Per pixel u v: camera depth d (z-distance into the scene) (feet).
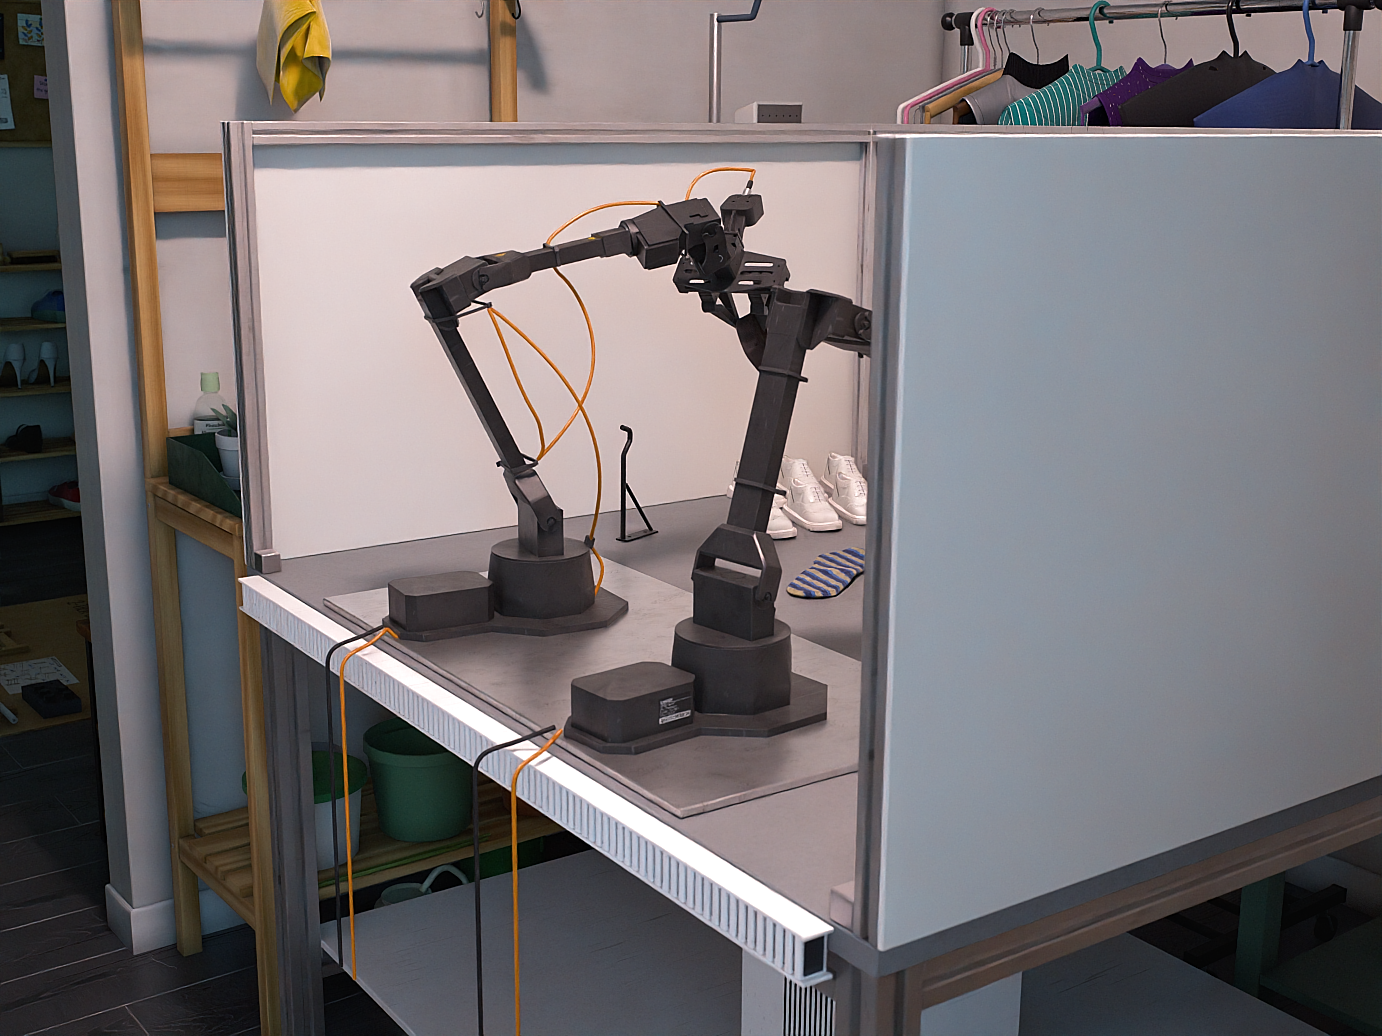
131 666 9.295
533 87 10.118
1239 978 8.459
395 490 8.139
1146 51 10.670
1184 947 9.779
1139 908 4.885
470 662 6.323
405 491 8.171
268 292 7.588
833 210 9.332
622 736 5.433
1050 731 4.423
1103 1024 7.455
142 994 9.176
